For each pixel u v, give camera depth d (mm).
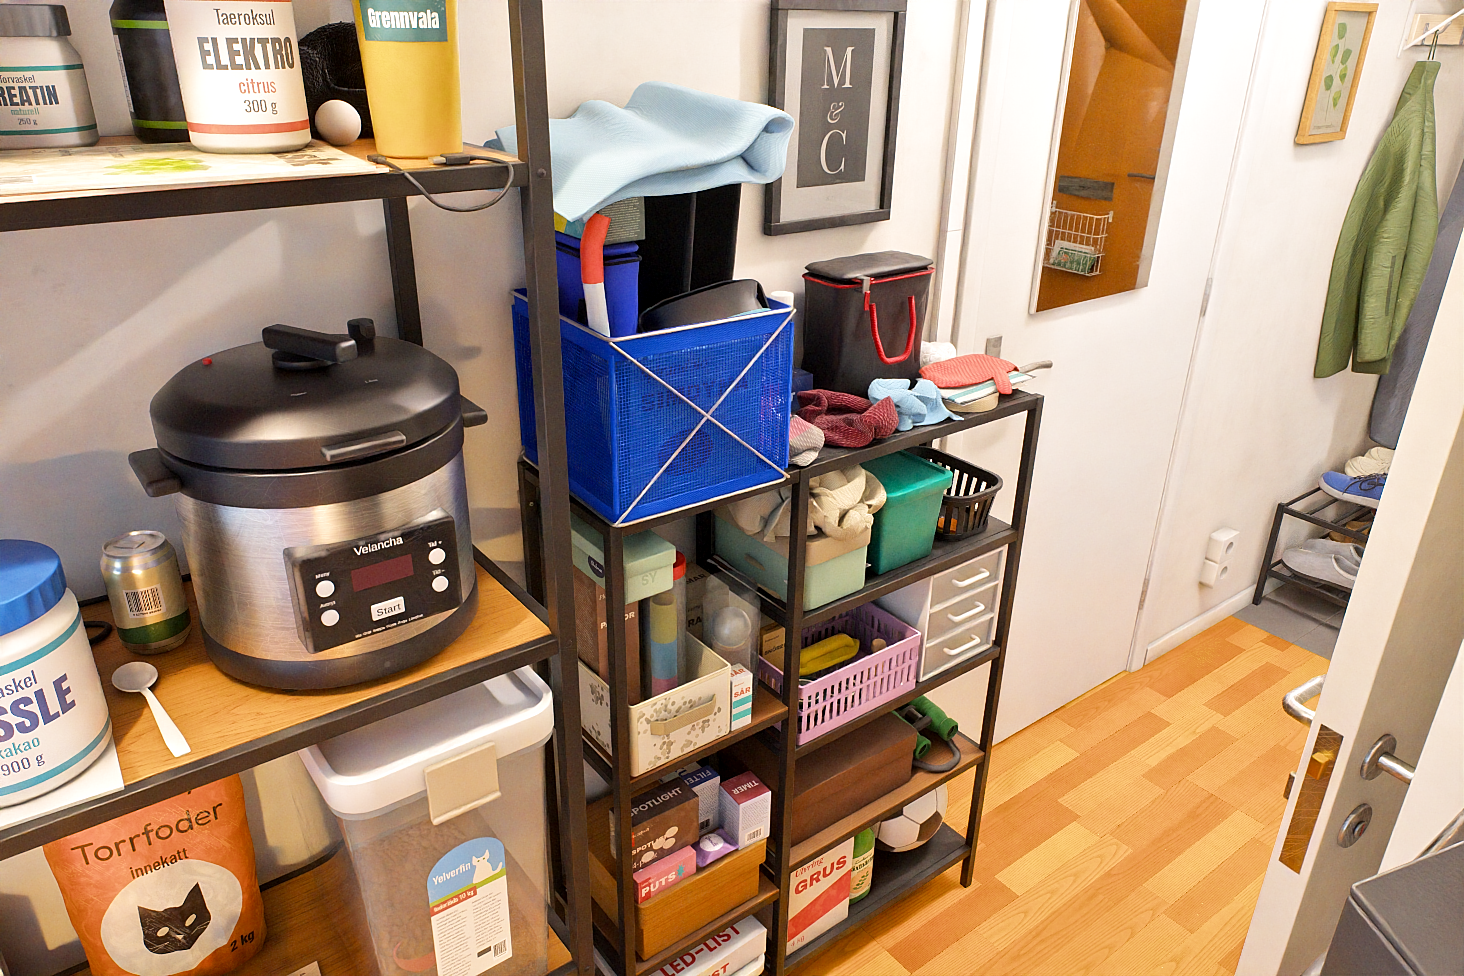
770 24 1436
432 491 983
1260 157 2364
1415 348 3176
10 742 821
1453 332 815
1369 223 2785
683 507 1286
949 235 1794
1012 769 2488
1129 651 2841
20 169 741
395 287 1224
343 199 807
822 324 1592
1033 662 2531
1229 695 2775
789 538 1472
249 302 1156
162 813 1172
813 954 1871
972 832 2086
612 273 1198
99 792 861
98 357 1085
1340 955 225
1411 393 3199
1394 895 219
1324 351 2890
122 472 1137
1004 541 1787
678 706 1429
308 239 1171
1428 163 2676
